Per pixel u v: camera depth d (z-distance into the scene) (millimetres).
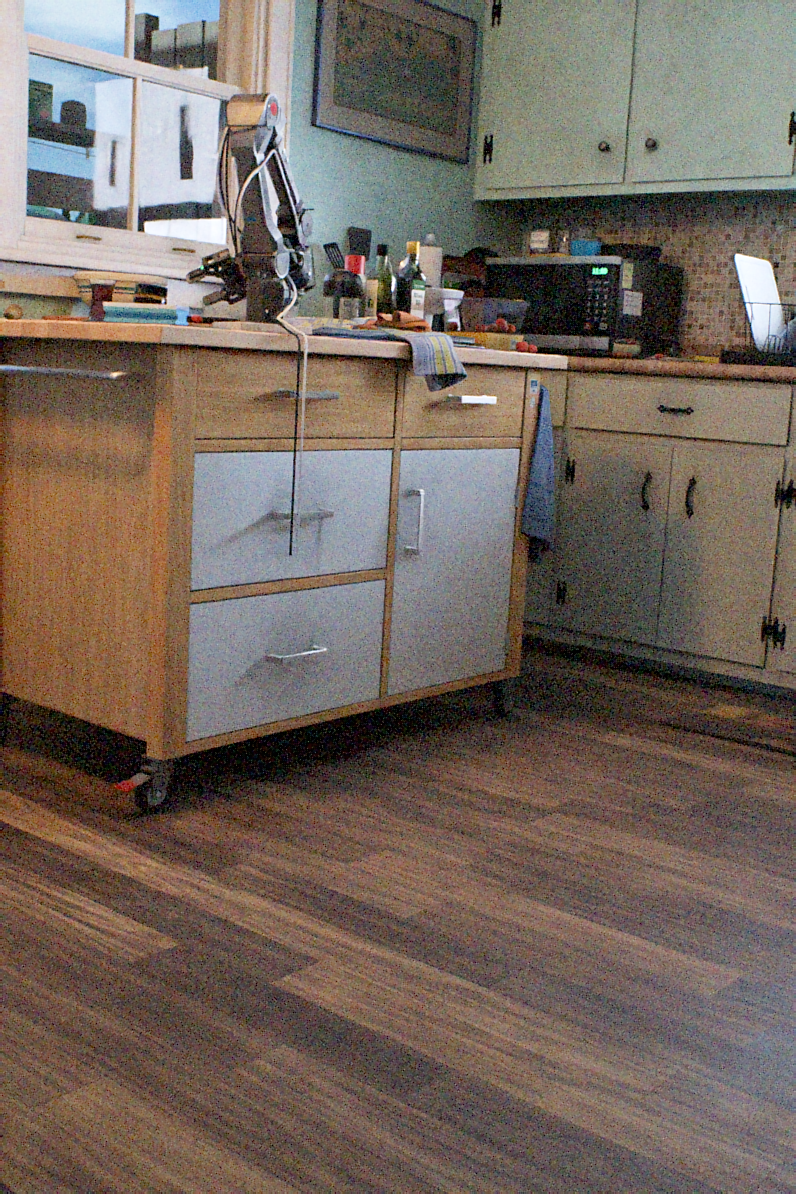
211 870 2267
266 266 2635
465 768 2935
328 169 4043
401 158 4285
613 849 2478
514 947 2028
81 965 1886
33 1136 1465
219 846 2381
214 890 2182
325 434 2711
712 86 3984
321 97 3953
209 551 2517
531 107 4393
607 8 4181
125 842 2373
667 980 1943
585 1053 1718
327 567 2775
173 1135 1484
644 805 2746
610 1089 1633
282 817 2552
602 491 4007
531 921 2129
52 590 2705
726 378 3722
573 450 4059
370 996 1844
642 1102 1607
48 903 2091
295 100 3898
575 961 1991
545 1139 1517
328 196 4060
